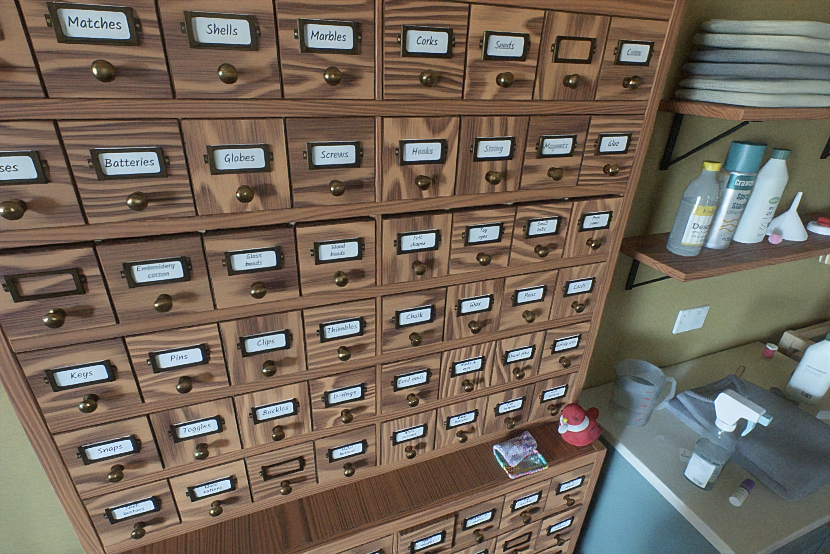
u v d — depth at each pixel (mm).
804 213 1287
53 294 488
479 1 524
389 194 587
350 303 639
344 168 551
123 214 483
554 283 779
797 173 1191
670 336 1309
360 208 583
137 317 536
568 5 566
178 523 701
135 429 600
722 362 1397
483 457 874
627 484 1093
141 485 645
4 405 694
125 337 543
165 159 474
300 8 460
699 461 951
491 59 555
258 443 690
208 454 644
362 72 510
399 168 576
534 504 892
